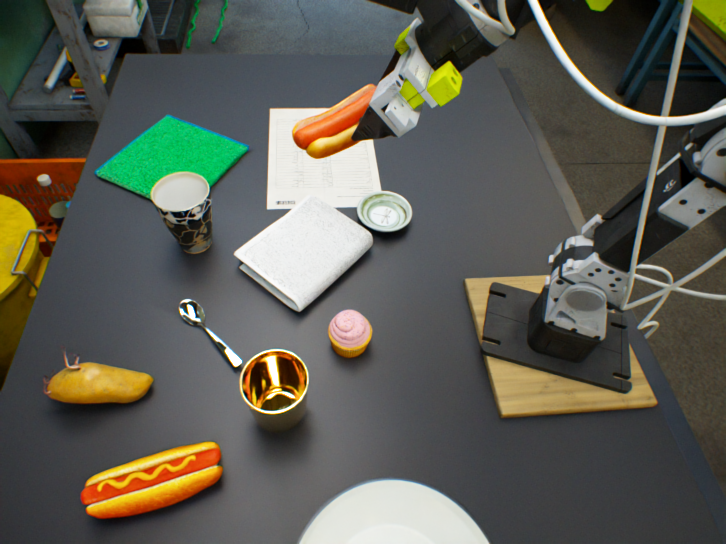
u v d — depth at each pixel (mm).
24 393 645
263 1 2843
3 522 553
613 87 2505
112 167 900
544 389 679
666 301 1686
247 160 949
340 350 692
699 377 1514
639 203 522
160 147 940
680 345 1581
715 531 592
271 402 652
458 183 946
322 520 539
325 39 2621
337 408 658
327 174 938
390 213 874
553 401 668
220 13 2727
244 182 912
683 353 1563
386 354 712
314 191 908
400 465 618
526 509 595
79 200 859
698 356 1559
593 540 578
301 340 718
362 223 867
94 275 765
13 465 590
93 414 633
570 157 2135
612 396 678
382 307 761
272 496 587
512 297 759
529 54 2656
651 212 486
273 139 992
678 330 1616
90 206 852
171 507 573
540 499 603
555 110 2347
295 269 759
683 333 1610
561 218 904
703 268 498
